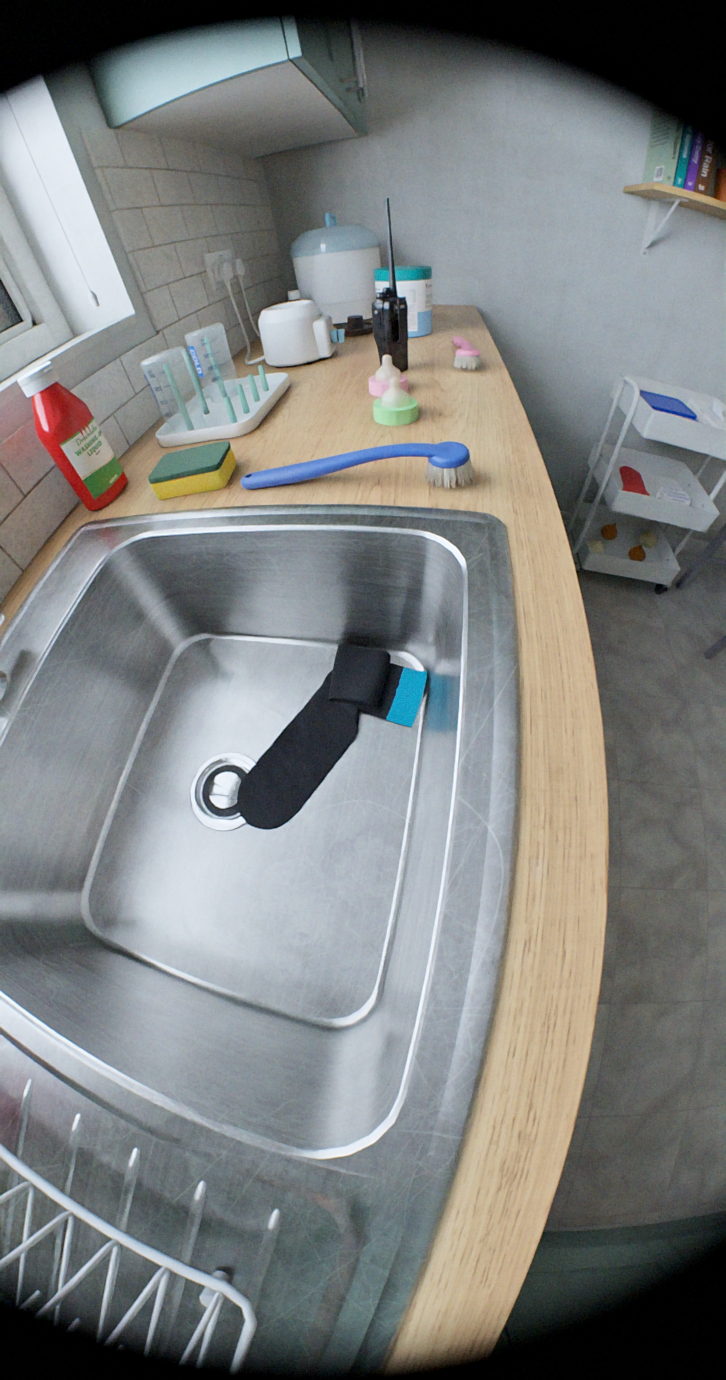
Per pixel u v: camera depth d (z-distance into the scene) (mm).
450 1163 111
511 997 152
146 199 344
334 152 517
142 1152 130
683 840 861
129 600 419
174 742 448
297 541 352
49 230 303
